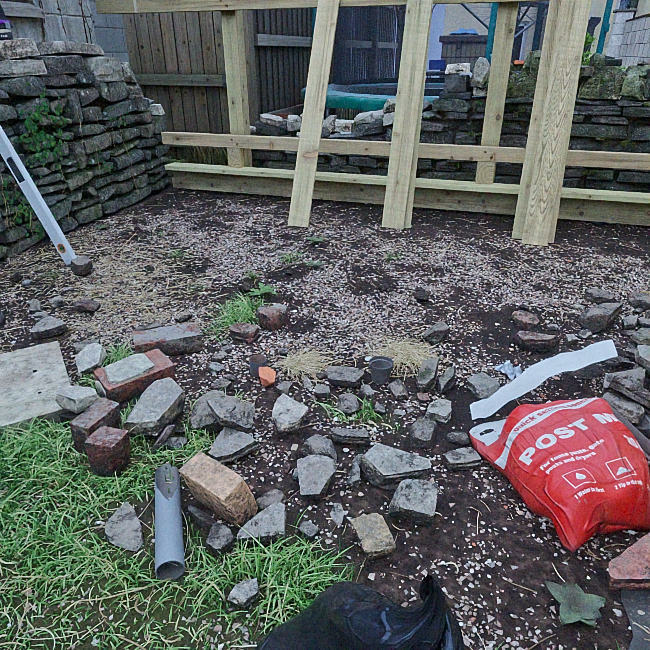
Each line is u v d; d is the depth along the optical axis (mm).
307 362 1675
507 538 1089
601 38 4048
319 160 3657
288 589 970
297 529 1113
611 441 1116
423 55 2738
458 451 1281
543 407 1262
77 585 991
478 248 2679
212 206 3445
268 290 2166
